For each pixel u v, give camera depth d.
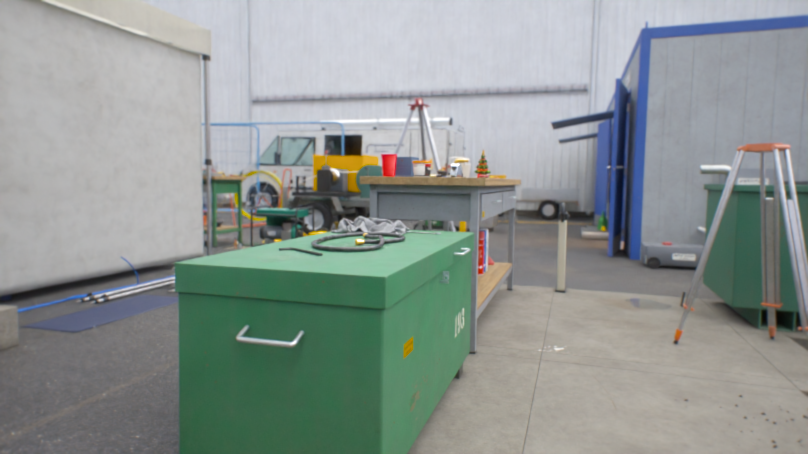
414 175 2.791
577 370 2.518
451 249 2.012
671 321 3.445
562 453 1.753
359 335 1.351
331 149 12.928
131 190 4.615
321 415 1.396
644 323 3.383
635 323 3.378
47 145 3.894
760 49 5.718
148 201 4.797
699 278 2.875
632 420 2.006
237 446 1.477
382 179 2.767
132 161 4.615
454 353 2.166
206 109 5.439
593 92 13.195
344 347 1.365
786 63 5.661
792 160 5.697
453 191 2.708
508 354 2.729
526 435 1.870
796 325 3.419
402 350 1.491
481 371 2.481
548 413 2.048
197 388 1.504
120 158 4.496
